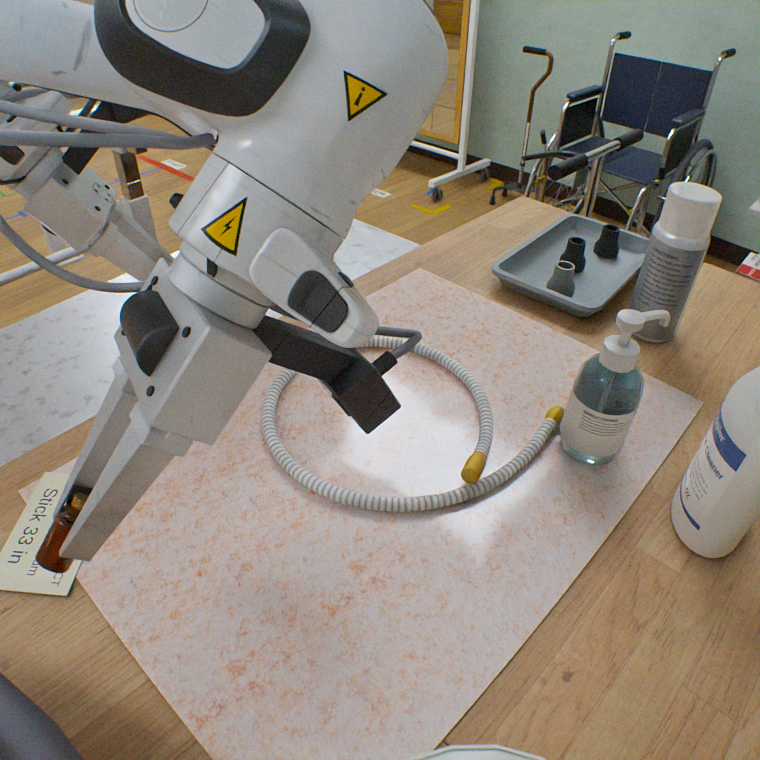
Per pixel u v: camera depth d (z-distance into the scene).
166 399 0.289
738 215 2.542
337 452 0.560
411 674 0.395
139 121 4.386
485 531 0.491
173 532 0.485
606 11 2.505
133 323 0.312
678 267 0.630
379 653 0.407
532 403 0.615
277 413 0.601
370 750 0.355
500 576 0.457
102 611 0.425
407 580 0.454
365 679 0.392
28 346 0.937
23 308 2.305
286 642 0.412
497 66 3.024
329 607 0.435
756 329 0.732
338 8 0.270
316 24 0.271
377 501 0.500
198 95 0.269
